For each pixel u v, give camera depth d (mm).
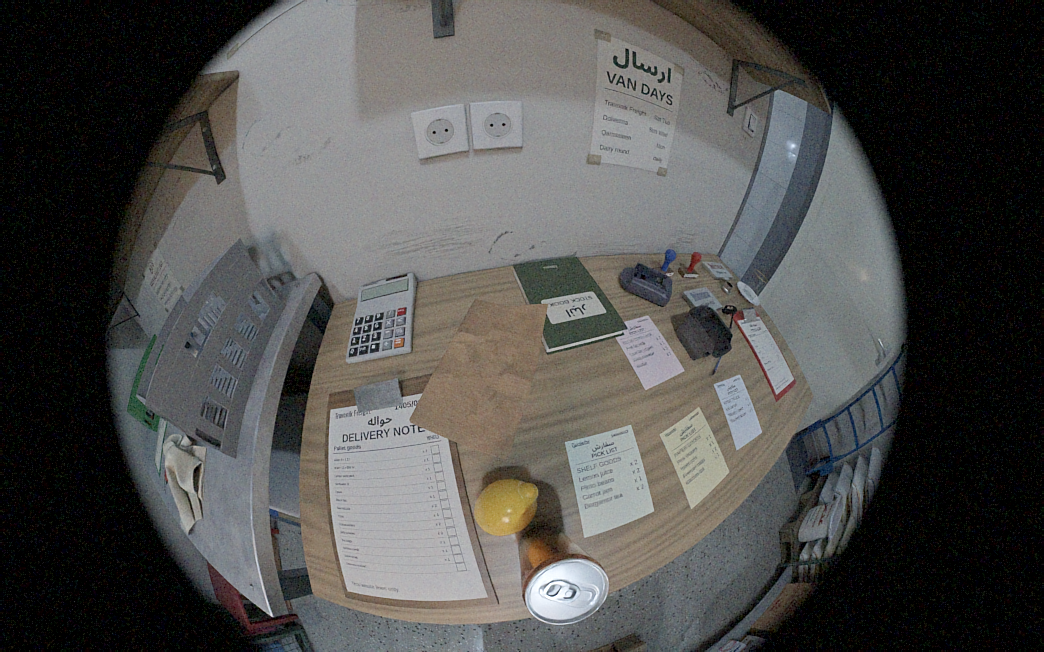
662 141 295
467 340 373
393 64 147
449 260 468
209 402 168
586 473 243
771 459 182
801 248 505
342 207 310
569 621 61
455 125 252
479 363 346
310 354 580
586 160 338
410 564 168
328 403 299
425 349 366
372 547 175
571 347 356
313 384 323
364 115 201
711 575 364
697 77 146
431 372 340
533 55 173
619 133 291
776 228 677
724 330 299
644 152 320
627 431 271
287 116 133
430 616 122
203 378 112
